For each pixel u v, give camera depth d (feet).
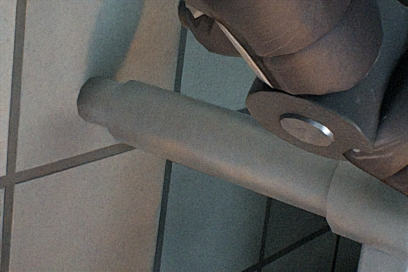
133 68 1.986
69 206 1.929
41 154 1.819
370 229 1.467
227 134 1.642
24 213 1.823
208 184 2.355
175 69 2.112
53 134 1.833
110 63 1.919
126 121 1.767
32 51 1.727
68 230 1.947
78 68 1.843
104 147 1.974
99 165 1.976
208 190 2.363
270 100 0.339
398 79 0.336
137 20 1.955
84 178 1.946
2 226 1.781
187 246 2.349
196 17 0.492
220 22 0.306
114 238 2.087
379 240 1.467
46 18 1.735
